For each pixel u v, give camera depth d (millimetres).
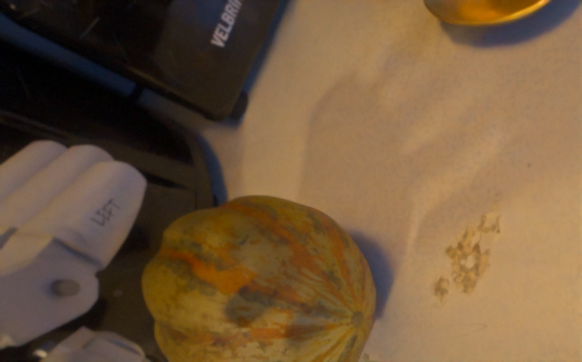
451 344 178
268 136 269
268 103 274
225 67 257
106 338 78
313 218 156
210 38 244
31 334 62
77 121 209
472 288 175
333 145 234
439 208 190
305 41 260
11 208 78
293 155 253
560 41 168
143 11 217
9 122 183
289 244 142
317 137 243
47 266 65
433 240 190
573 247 155
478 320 173
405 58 213
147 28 222
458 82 193
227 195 286
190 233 134
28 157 95
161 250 141
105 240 74
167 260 134
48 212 70
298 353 141
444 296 182
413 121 205
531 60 174
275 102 270
